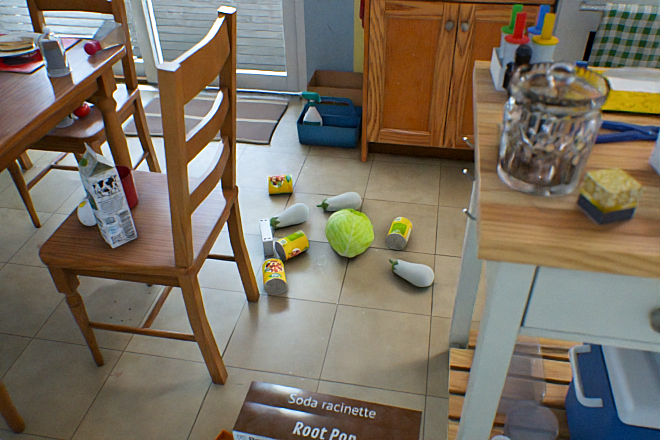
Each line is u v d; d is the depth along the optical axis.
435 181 2.458
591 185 0.756
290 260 2.065
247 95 3.149
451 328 1.592
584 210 0.779
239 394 1.616
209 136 1.306
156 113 2.983
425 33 2.197
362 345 1.750
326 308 1.875
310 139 2.694
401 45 2.243
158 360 1.715
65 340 1.781
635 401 1.027
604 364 1.160
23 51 1.632
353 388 1.626
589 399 1.152
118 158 1.884
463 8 2.107
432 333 1.784
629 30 1.911
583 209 0.781
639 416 1.021
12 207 2.348
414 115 2.413
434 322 1.820
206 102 3.075
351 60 2.937
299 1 2.804
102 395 1.619
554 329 0.857
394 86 2.351
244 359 1.713
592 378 1.225
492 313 0.858
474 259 1.428
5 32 3.158
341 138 2.659
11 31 3.282
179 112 1.120
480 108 1.029
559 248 0.728
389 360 1.703
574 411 1.342
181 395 1.616
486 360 0.922
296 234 2.063
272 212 2.297
